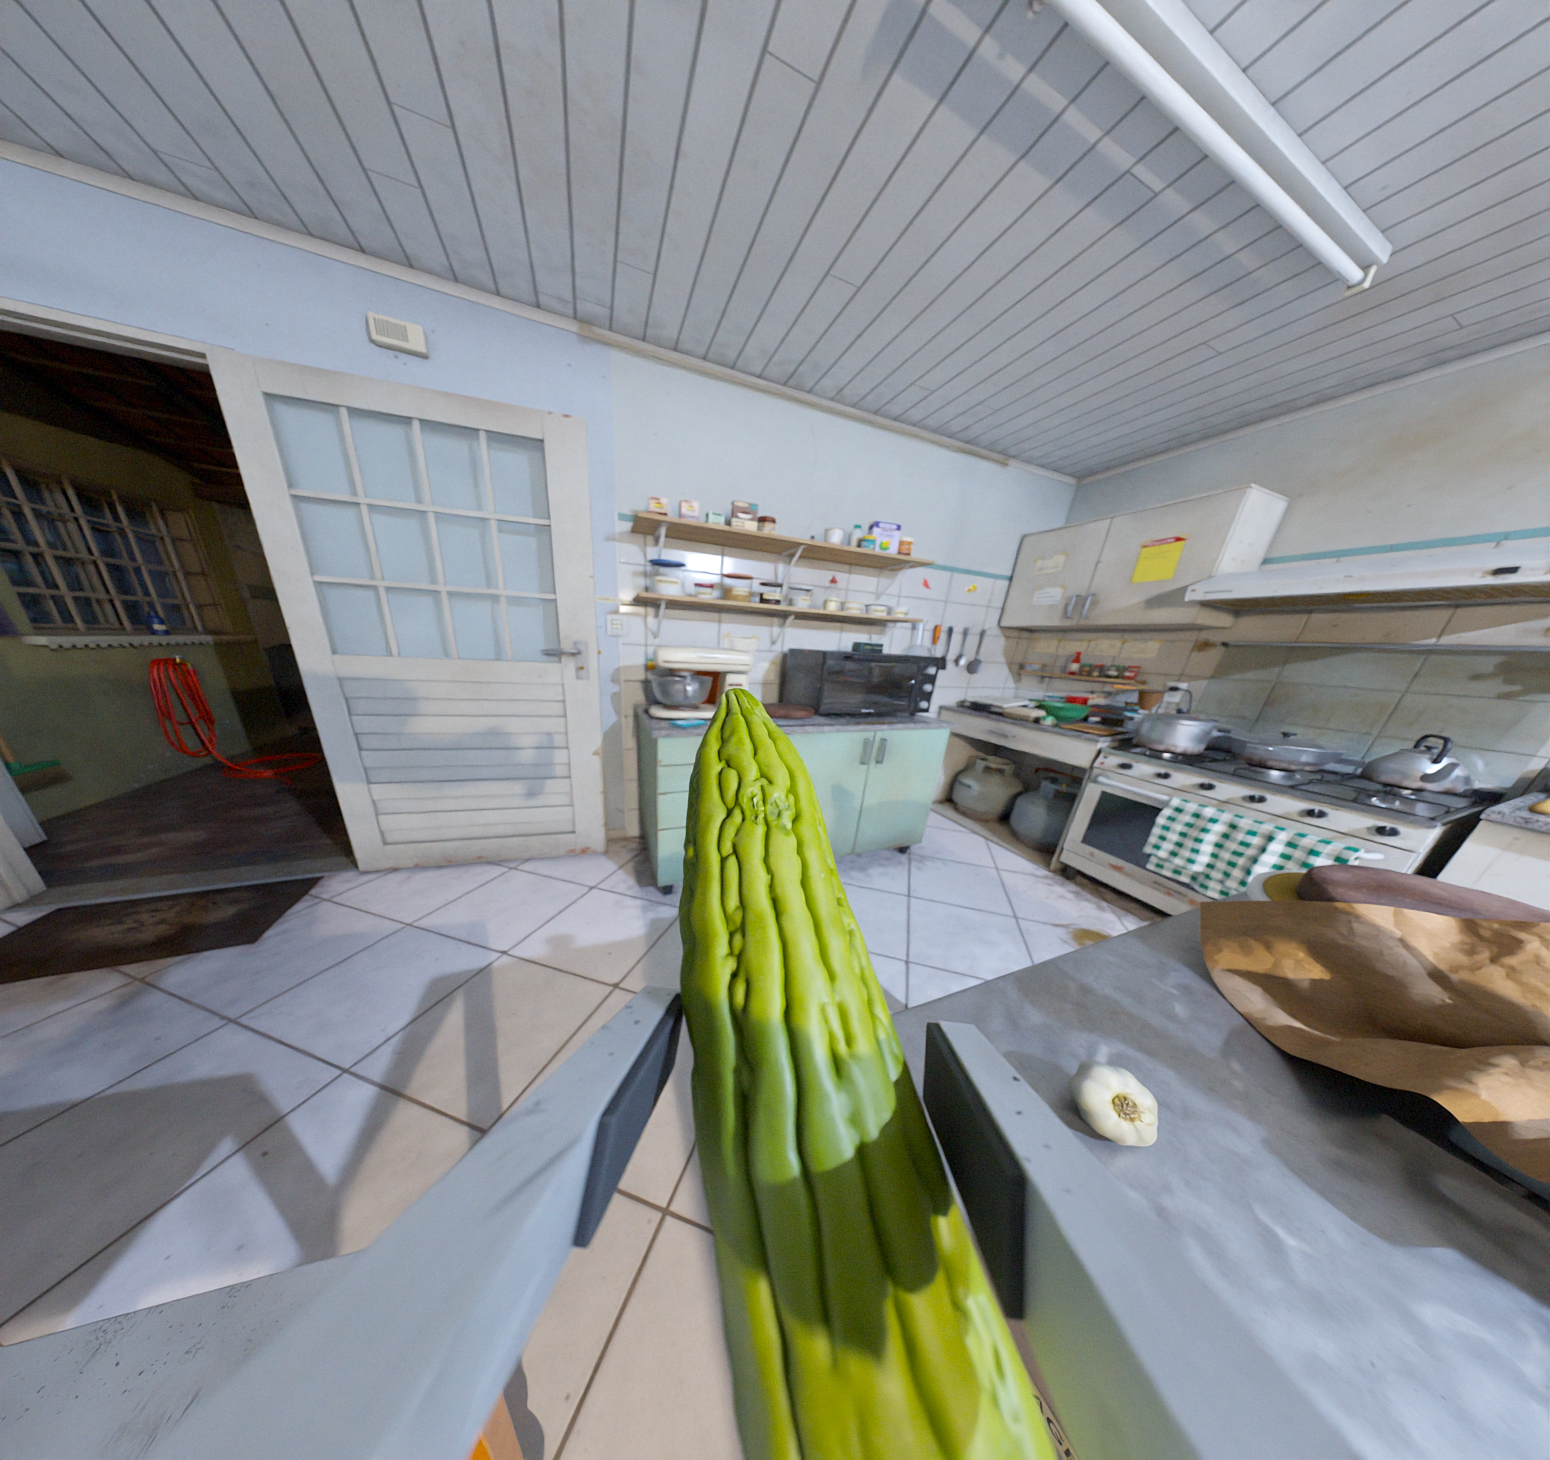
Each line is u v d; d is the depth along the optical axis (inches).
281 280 43.29
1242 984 15.73
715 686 72.21
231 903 55.61
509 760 63.73
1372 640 56.99
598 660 62.30
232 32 28.16
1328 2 24.24
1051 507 89.76
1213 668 71.72
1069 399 62.52
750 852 3.37
